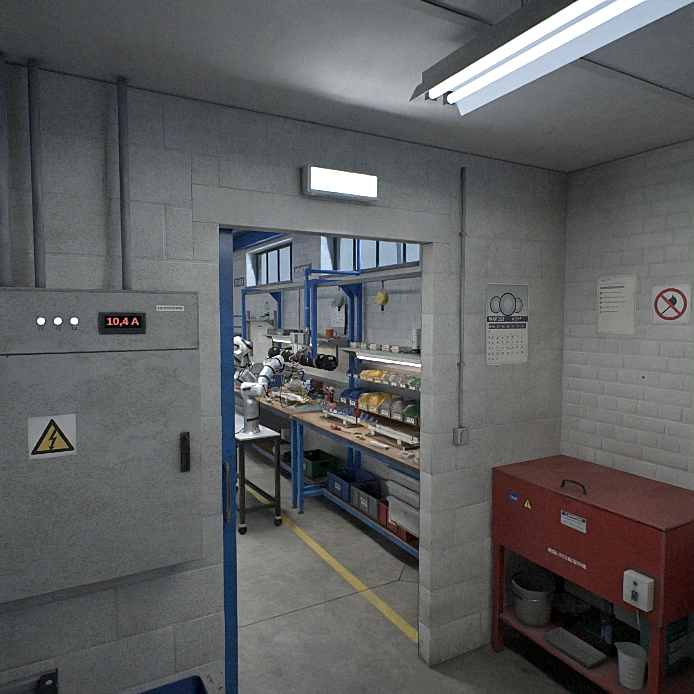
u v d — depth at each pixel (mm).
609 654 2436
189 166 1963
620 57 1633
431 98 1597
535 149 2539
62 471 1645
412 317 4313
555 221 2946
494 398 2792
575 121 2172
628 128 2253
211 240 2018
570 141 2422
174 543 1827
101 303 1673
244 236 7836
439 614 2688
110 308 1686
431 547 2637
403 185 2437
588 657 2423
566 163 2773
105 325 1674
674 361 2491
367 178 2252
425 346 2623
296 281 6379
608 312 2775
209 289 2024
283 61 1660
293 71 1729
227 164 2032
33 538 1616
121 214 1796
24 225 1719
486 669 2660
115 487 1723
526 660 2730
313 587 3460
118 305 1697
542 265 2913
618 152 2585
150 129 1890
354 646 2844
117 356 1704
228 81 1803
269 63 1674
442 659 2715
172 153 1932
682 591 2064
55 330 1614
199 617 2079
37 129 1659
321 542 4146
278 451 4416
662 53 1608
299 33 1495
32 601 1790
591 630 2603
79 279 1806
